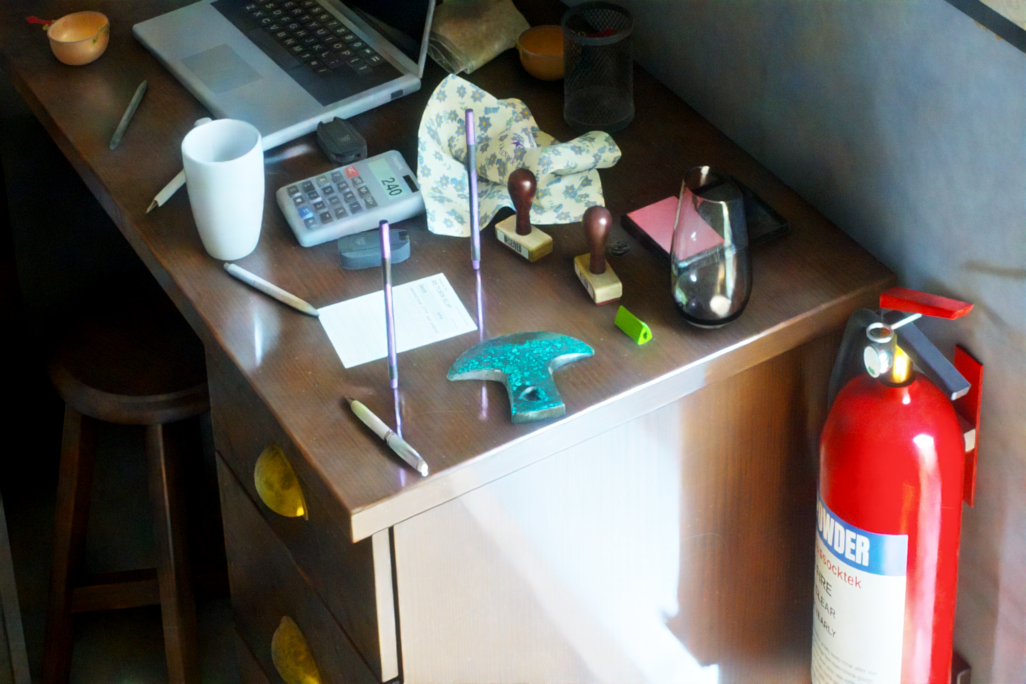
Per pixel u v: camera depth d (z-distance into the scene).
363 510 2.058
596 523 2.252
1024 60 2.069
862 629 2.259
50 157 3.434
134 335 2.855
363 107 2.606
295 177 2.510
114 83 2.698
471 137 2.284
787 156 2.465
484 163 2.459
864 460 2.185
